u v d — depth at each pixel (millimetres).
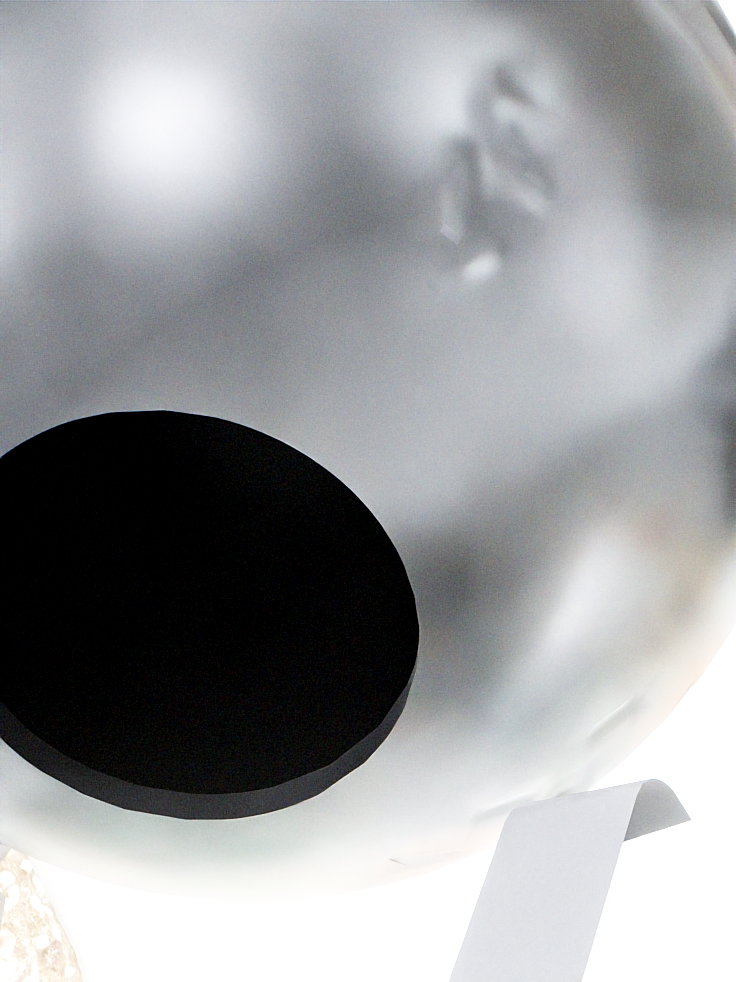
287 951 107
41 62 109
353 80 110
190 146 109
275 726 161
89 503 165
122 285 109
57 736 154
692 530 124
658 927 97
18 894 506
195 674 163
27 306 110
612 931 98
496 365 113
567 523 118
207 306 109
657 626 126
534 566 118
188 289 109
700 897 97
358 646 165
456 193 111
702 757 268
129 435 166
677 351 119
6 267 110
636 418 118
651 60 119
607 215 115
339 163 109
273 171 109
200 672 163
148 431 167
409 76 111
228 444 168
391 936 104
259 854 128
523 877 100
